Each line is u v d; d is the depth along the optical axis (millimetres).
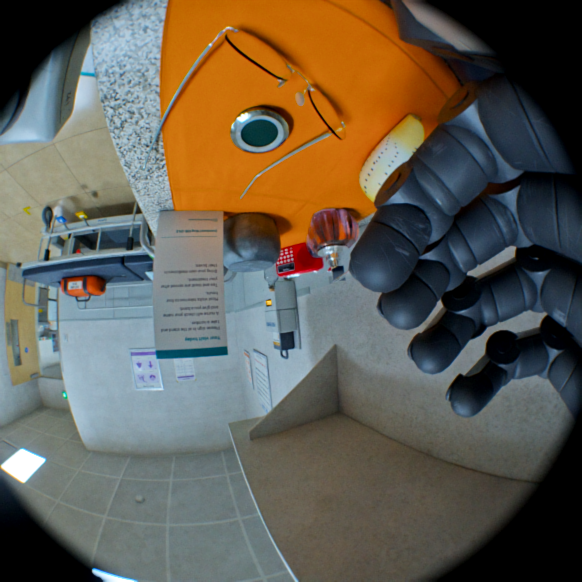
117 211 1312
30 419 854
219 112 104
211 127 118
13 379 807
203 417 1775
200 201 231
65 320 1310
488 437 100
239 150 153
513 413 77
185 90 76
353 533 96
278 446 334
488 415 115
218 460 1573
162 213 233
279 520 140
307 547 88
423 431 217
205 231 252
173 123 103
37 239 1042
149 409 1572
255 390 1387
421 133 89
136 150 119
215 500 975
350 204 270
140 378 1596
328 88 85
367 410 359
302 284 636
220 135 129
